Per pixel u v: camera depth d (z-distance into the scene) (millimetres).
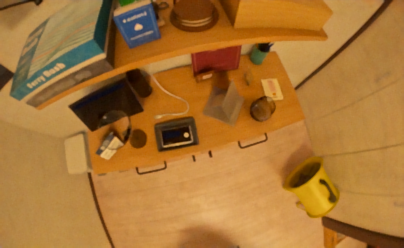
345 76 793
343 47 705
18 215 309
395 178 410
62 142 979
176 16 275
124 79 441
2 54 156
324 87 1044
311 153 1374
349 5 358
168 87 627
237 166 1339
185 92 623
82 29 178
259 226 1211
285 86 644
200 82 635
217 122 600
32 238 323
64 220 691
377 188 564
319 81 1083
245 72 615
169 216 1223
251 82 641
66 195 833
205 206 1254
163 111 604
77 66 213
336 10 409
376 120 592
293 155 1367
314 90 1177
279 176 1322
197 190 1285
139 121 593
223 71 644
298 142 1397
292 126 1431
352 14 412
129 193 1255
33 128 643
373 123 621
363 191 704
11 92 153
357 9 368
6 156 368
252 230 1202
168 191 1276
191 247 1154
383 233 374
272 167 1341
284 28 305
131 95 495
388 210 406
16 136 487
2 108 317
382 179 529
